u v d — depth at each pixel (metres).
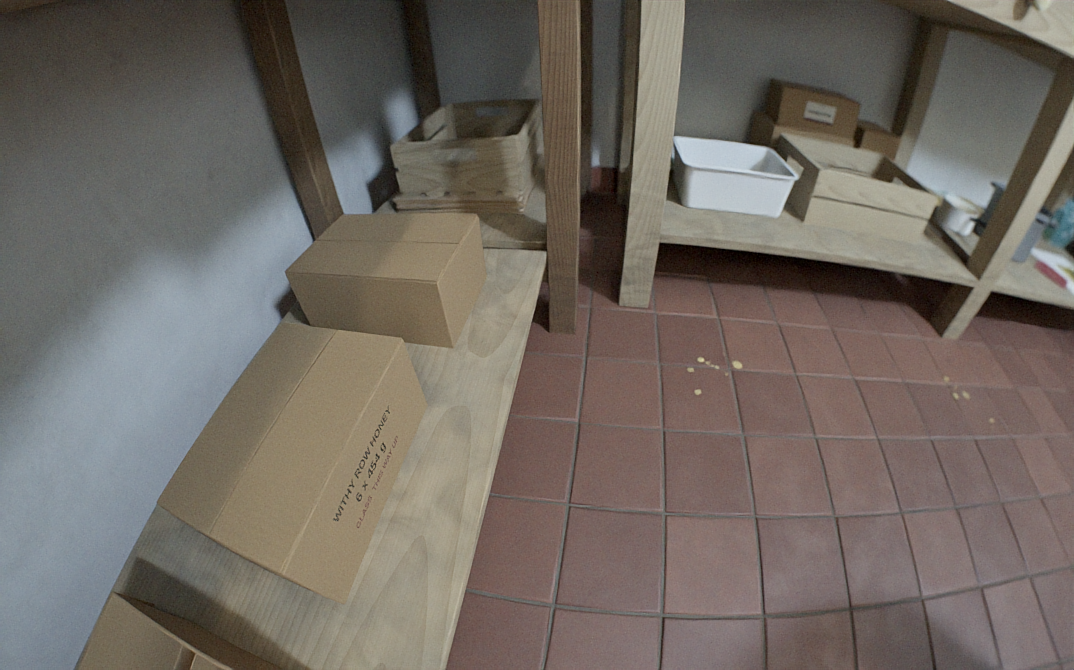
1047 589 0.304
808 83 0.947
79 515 0.325
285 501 0.291
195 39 0.428
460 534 0.386
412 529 0.391
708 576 0.494
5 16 0.165
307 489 0.299
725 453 0.637
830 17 0.789
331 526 0.314
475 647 0.451
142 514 0.428
